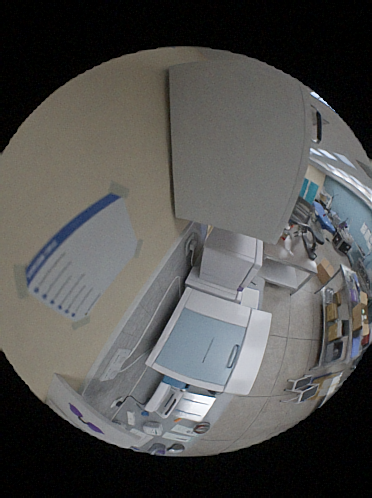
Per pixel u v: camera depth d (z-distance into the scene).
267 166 0.184
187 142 0.214
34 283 0.078
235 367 0.331
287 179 0.178
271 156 0.164
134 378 0.440
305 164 0.133
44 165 0.055
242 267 0.478
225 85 0.077
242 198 0.260
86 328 0.174
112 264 0.219
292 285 1.606
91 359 0.179
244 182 0.232
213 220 0.338
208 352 0.388
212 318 0.487
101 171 0.136
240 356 0.360
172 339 0.429
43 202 0.075
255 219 0.280
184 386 0.433
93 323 0.192
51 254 0.102
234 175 0.231
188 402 0.369
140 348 0.427
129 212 0.224
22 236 0.058
